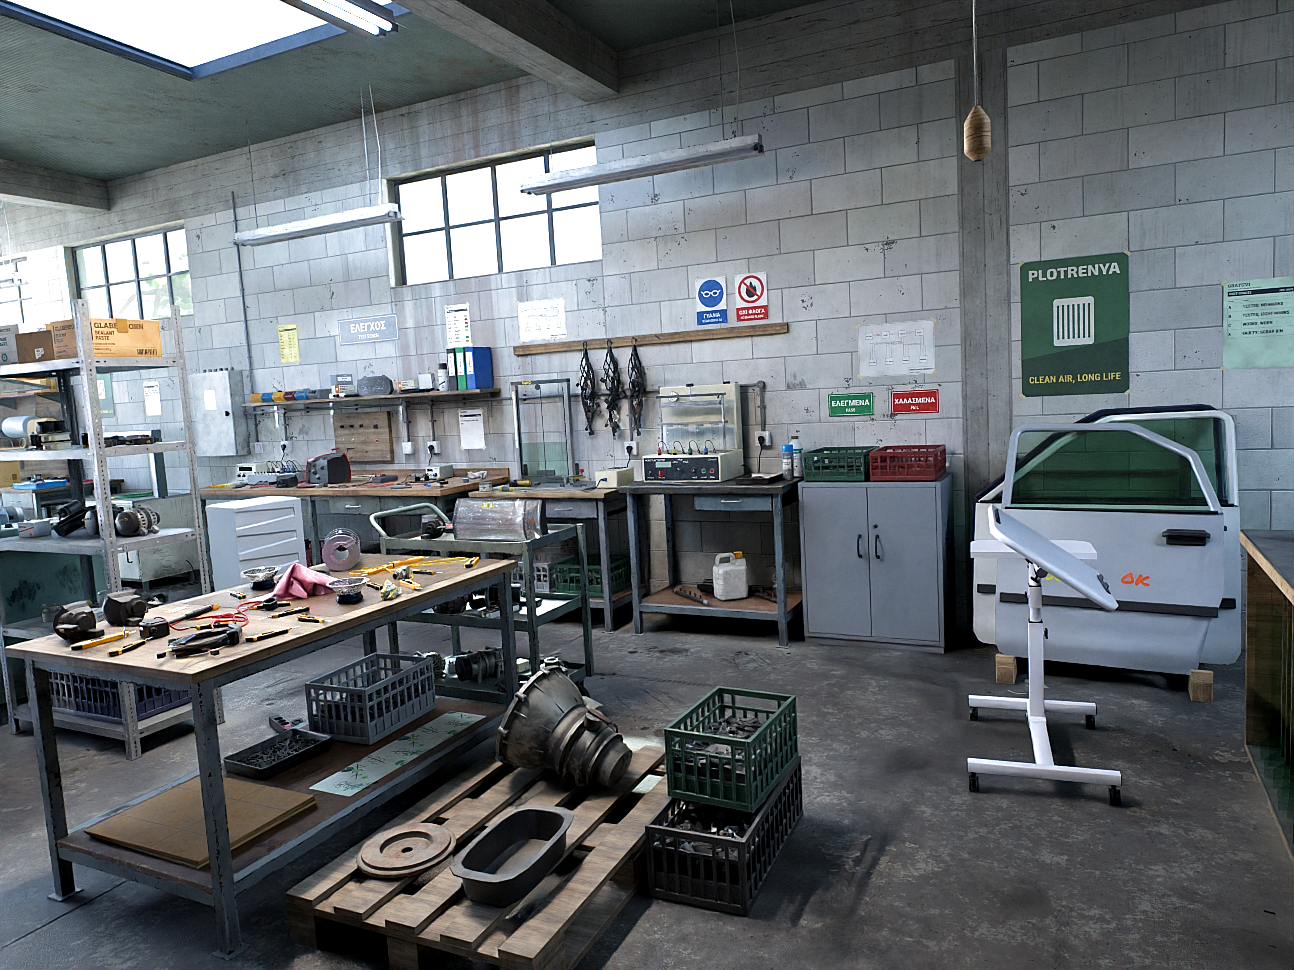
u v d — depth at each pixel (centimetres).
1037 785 307.2
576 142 578.8
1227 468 402.2
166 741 395.7
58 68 535.4
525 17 457.5
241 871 244.2
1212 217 420.3
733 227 526.6
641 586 567.9
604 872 241.2
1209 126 416.8
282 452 718.1
